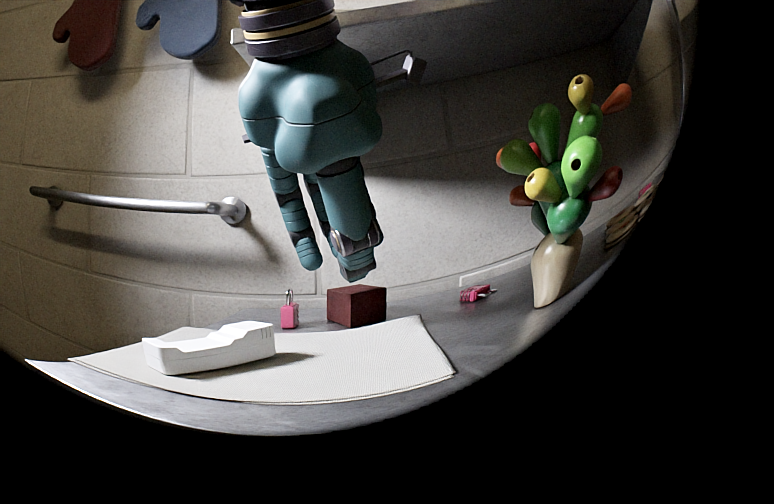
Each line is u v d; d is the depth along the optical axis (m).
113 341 0.522
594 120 0.230
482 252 0.478
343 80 0.321
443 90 0.641
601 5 0.440
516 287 0.316
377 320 0.362
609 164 0.451
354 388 0.156
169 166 0.703
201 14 0.769
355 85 0.349
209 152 0.697
